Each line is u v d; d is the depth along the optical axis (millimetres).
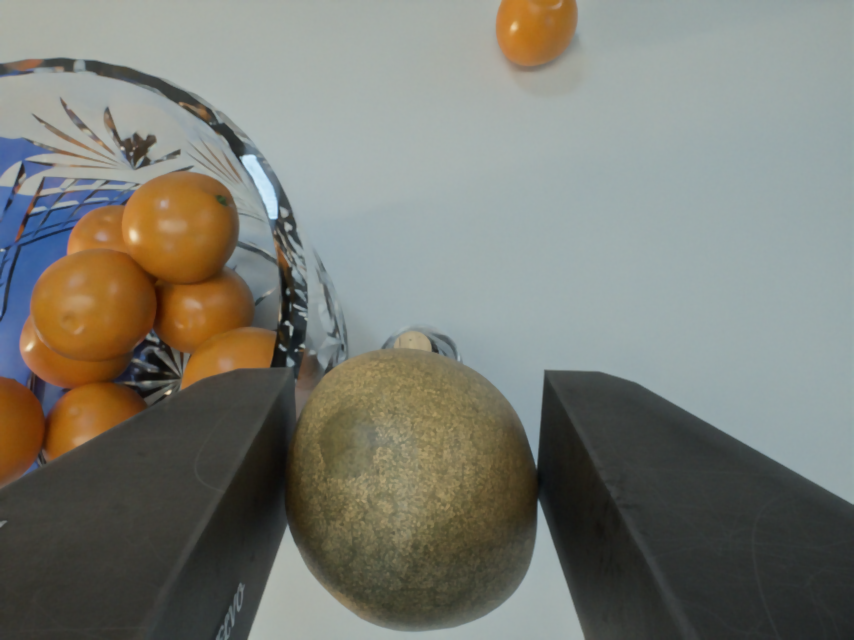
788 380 315
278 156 376
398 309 343
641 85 367
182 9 412
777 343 320
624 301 333
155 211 245
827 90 356
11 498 69
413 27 392
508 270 344
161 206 246
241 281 298
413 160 367
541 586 300
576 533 85
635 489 71
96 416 266
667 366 322
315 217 363
